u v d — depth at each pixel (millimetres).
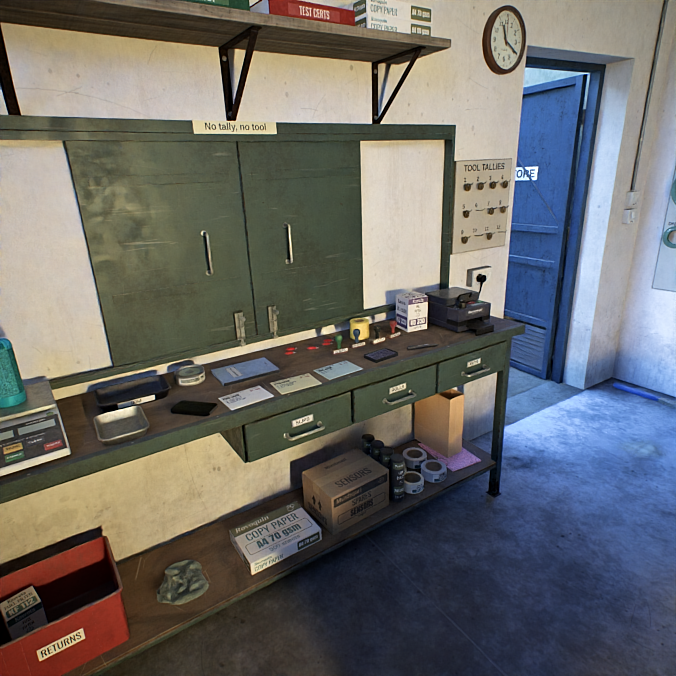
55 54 1371
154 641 1540
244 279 1805
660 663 1607
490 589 1891
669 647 1656
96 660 1478
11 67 1329
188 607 1635
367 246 2124
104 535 1812
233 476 2054
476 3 2105
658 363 3382
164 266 1636
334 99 1859
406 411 2539
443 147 2212
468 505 2355
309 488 2001
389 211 2140
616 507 2308
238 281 1792
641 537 2124
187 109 1587
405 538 2163
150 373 1745
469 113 2244
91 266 1534
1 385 1297
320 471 2026
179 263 1660
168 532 1955
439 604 1835
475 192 2374
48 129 1364
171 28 1377
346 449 2374
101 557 1708
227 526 1996
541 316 3609
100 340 1625
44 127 1358
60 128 1378
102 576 1729
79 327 1580
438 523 2245
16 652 1347
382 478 2008
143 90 1507
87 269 1549
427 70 2057
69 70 1397
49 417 1313
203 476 1975
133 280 1594
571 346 3498
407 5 1657
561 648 1660
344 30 1498
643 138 3020
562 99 3150
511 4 2211
